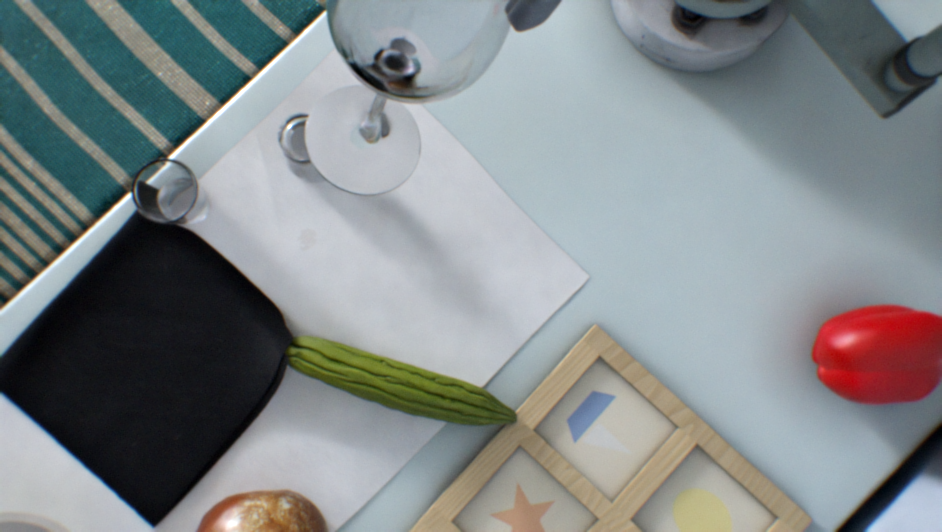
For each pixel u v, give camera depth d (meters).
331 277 0.759
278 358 0.728
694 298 0.759
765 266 0.761
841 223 0.765
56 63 1.404
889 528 0.721
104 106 1.398
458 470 0.745
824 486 0.745
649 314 0.757
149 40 1.408
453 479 0.745
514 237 0.762
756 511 0.738
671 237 0.763
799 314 0.758
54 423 0.742
